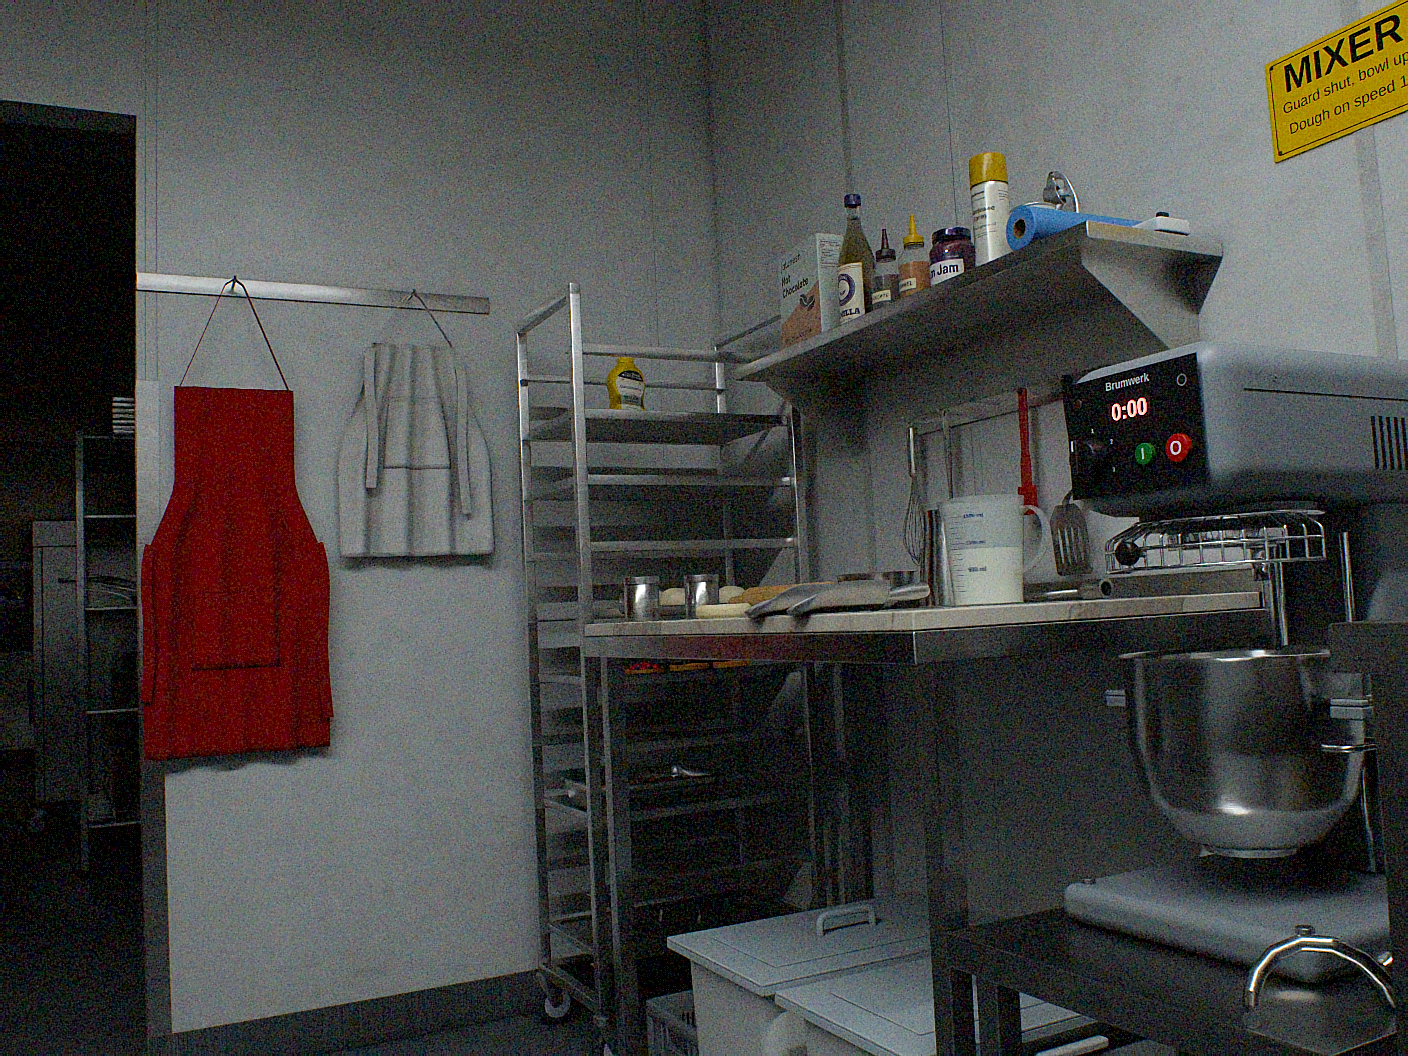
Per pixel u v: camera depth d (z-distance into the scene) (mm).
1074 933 1350
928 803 1467
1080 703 2084
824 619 1622
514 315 2999
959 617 1480
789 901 2964
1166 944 1269
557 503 3005
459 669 2852
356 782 2719
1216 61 1814
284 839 2636
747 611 1805
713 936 2107
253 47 2763
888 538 2587
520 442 2849
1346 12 1617
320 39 2837
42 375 7759
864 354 2400
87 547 5934
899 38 2533
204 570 2568
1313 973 1113
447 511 2816
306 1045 2611
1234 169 1789
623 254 3154
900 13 2529
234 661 2586
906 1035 1568
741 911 2772
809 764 2718
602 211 3137
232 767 2601
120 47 2629
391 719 2768
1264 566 1305
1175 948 1269
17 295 5955
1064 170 2107
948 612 1473
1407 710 904
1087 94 2055
